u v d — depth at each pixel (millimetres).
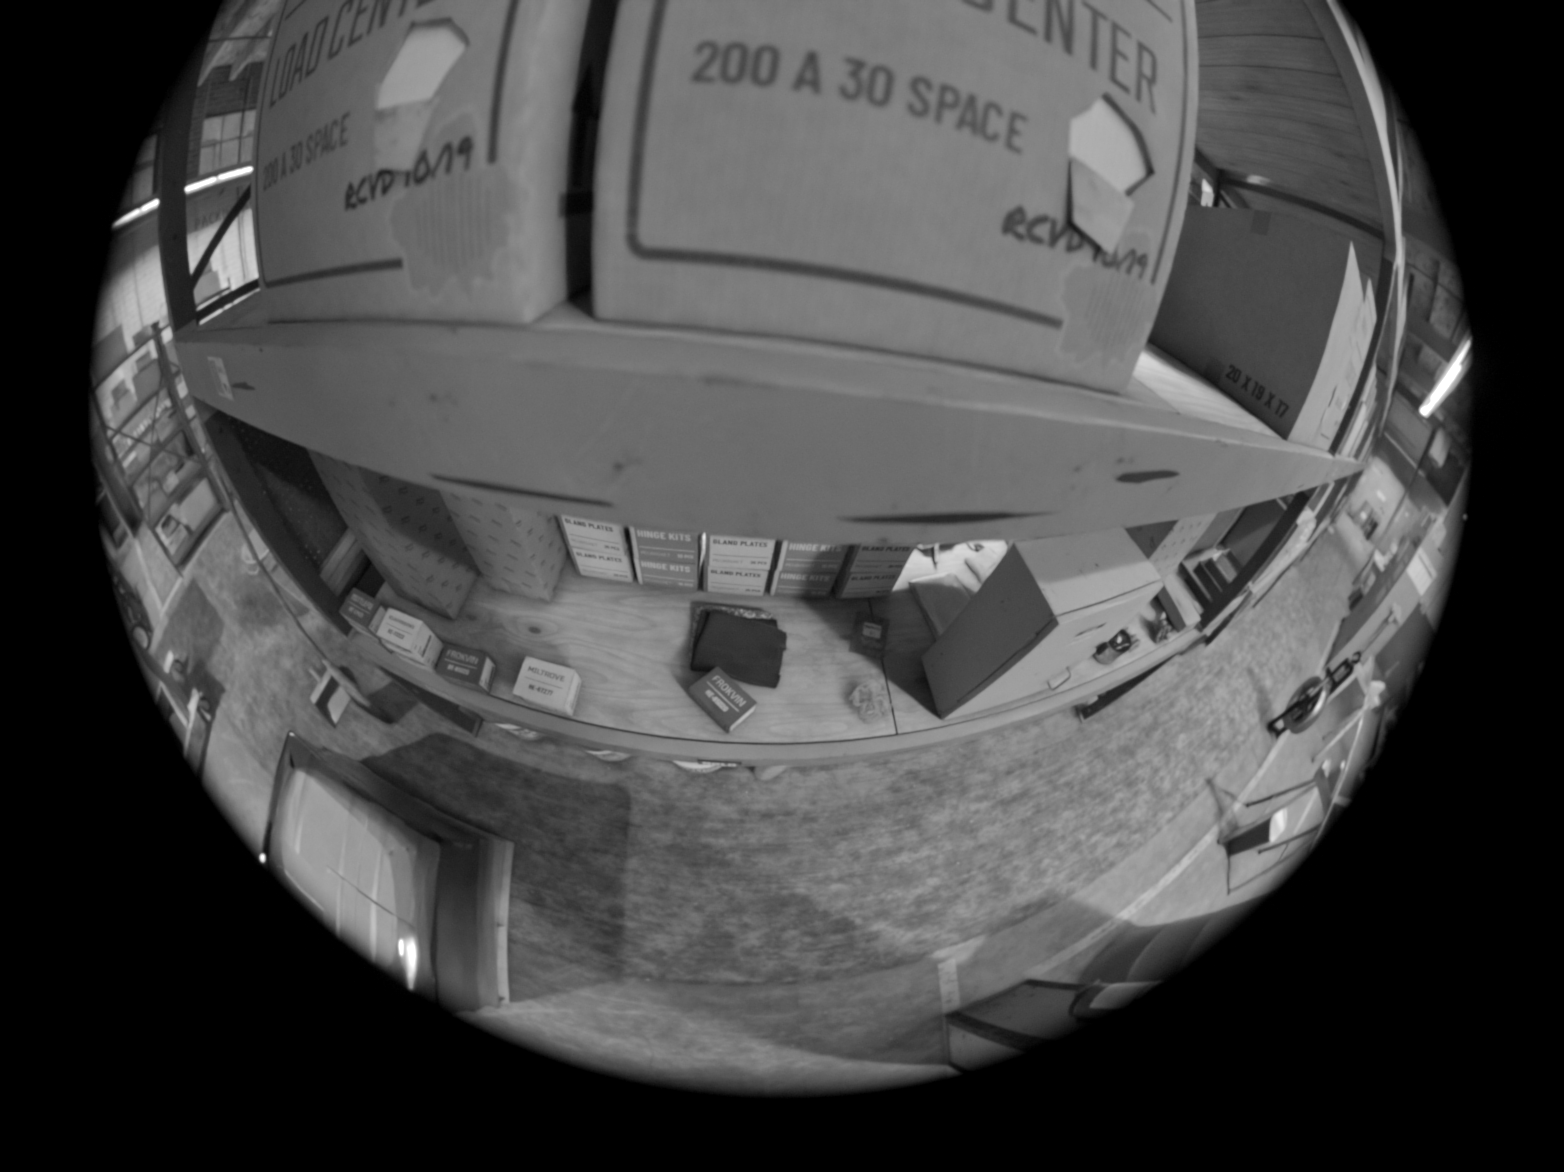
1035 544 666
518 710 613
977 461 220
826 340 237
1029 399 218
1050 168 179
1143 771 890
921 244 207
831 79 160
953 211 197
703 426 199
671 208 194
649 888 642
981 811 979
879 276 217
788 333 234
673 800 1016
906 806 1051
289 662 630
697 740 682
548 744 1082
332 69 78
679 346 208
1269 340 357
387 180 144
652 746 637
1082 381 255
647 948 382
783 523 237
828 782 1164
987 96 160
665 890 649
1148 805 688
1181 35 97
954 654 776
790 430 202
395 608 686
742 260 211
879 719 758
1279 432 333
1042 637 532
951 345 240
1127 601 534
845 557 1037
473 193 162
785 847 890
